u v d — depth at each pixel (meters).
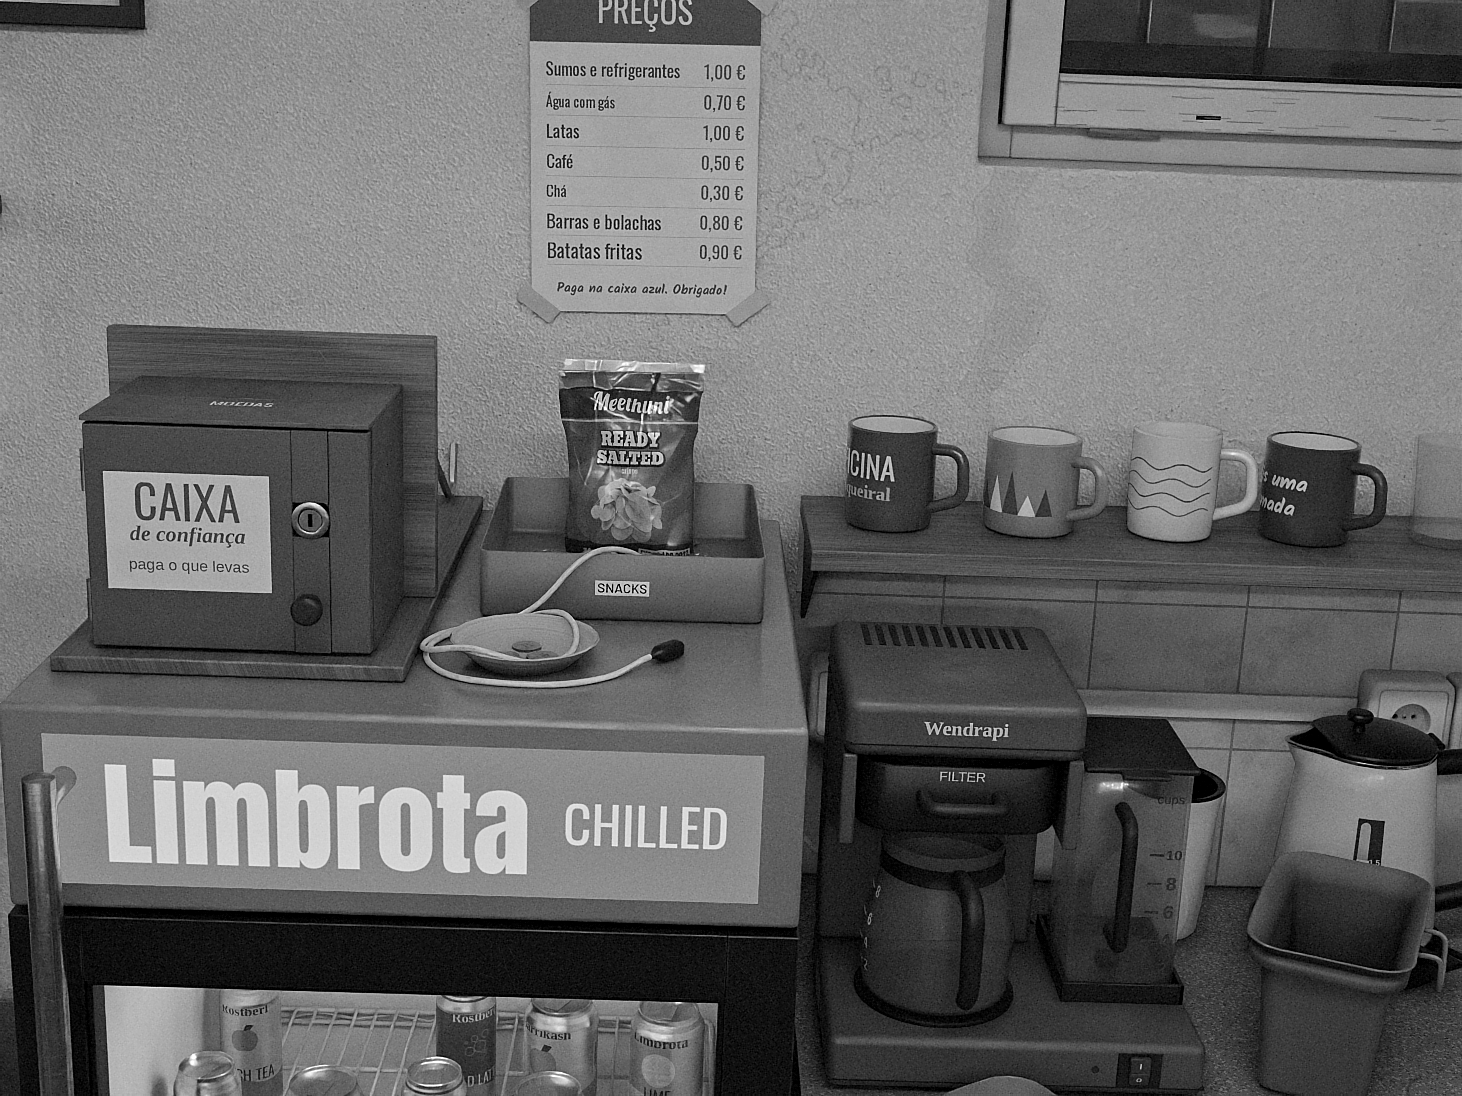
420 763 1.312
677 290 1.815
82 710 1.301
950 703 1.502
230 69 1.762
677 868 1.334
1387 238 1.812
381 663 1.369
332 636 1.374
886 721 1.500
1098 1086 1.575
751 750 1.312
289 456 1.339
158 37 1.754
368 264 1.810
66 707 1.301
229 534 1.353
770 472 1.867
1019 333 1.833
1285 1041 1.578
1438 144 1.888
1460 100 1.856
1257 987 1.775
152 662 1.361
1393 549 1.751
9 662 1.911
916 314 1.827
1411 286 1.825
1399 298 1.828
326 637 1.374
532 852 1.330
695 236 1.802
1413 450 1.867
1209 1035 1.687
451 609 1.538
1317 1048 1.570
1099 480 1.711
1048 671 1.576
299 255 1.808
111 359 1.470
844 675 1.561
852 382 1.844
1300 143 1.887
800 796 1.322
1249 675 1.918
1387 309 1.830
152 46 1.756
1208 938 1.868
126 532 1.352
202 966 1.347
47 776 1.258
